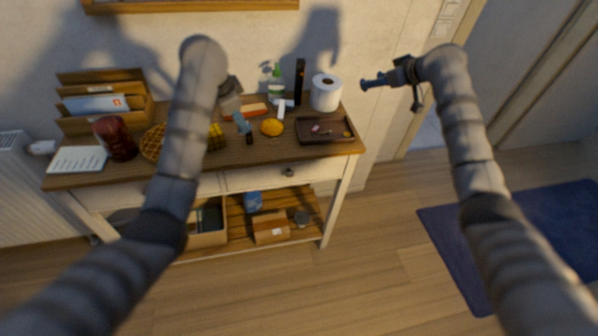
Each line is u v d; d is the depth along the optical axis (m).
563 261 1.547
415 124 1.738
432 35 1.269
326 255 1.493
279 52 0.954
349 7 0.885
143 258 0.358
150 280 0.361
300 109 1.007
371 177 1.880
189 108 0.466
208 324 1.240
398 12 0.932
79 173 0.755
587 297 0.267
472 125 0.505
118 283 0.312
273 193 1.535
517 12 1.752
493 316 1.334
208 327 1.232
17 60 0.785
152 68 0.899
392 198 1.774
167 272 1.378
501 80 1.957
